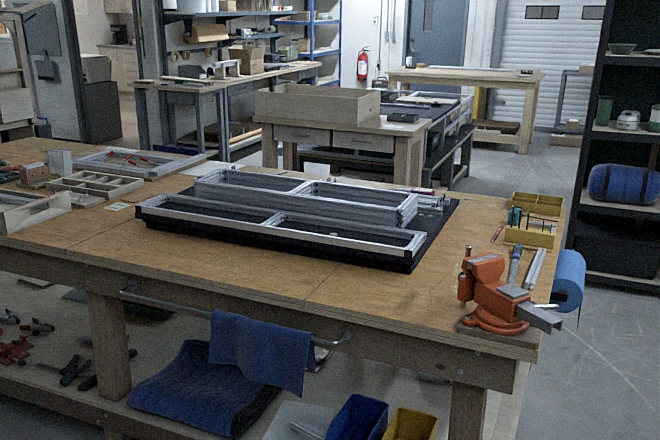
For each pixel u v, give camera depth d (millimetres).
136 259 2001
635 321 3490
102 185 2676
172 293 2012
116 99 7702
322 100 4203
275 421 2255
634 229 3937
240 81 6496
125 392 2397
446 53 8924
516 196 2629
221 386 2370
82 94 7051
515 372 1610
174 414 2226
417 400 2383
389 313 1674
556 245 2157
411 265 1894
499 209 2523
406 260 1860
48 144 3525
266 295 1793
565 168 6655
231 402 2242
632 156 3975
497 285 1585
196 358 2532
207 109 7414
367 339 1758
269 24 8488
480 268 1575
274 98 4347
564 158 7078
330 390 2436
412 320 1639
